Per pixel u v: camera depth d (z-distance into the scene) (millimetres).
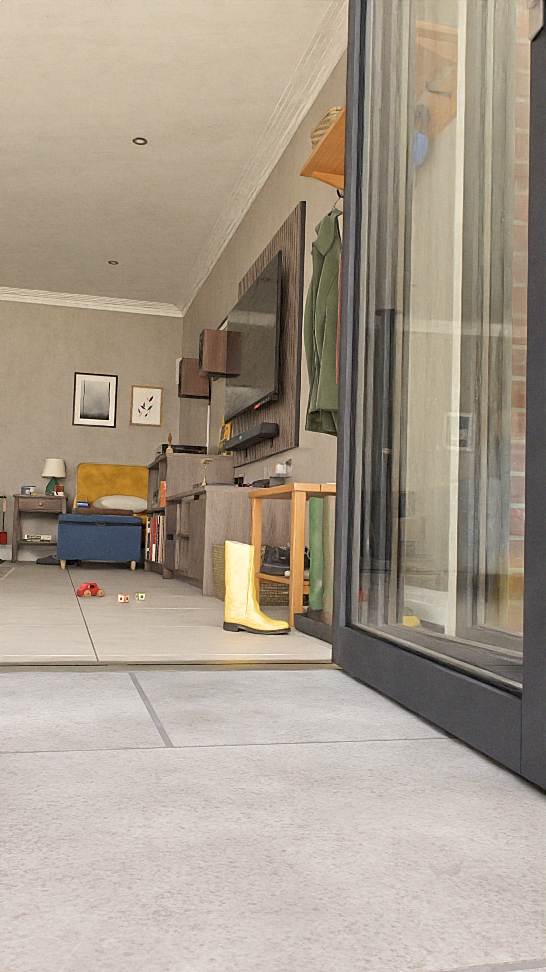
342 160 3209
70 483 7609
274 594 3411
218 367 5333
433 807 881
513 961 561
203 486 3833
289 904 637
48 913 610
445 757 1088
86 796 882
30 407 7554
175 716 1282
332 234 3155
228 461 5313
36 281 7235
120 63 3831
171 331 7918
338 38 3532
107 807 849
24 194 5364
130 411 7761
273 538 3875
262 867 707
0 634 2209
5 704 1331
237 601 2441
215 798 889
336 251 3143
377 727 1250
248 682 1600
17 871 683
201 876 685
